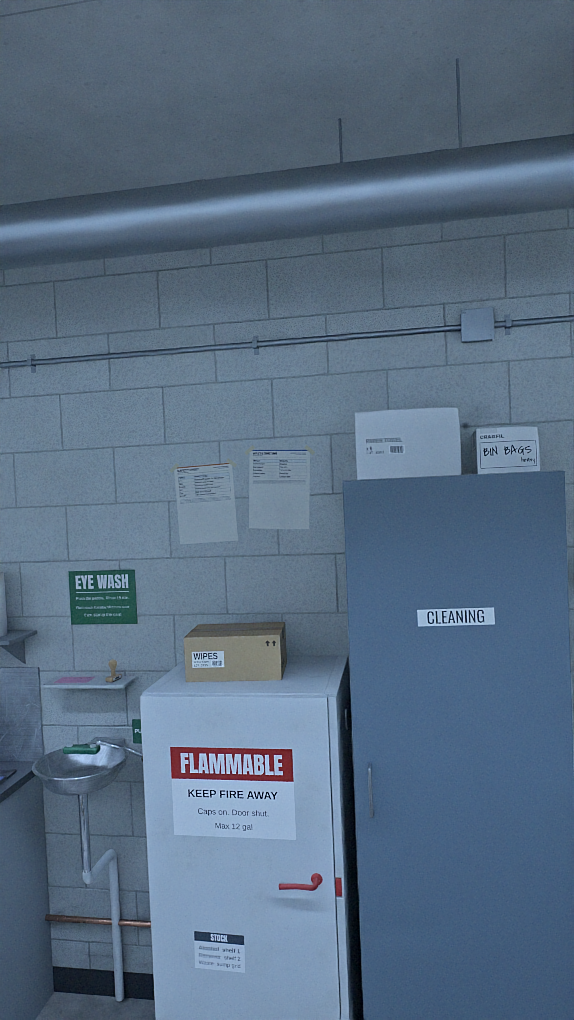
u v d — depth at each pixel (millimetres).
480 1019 1826
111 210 1698
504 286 2224
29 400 2516
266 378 2366
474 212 1614
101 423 2473
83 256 1786
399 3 1433
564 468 2214
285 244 2338
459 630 1798
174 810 1958
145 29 1478
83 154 1990
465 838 1815
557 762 1769
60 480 2507
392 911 1855
